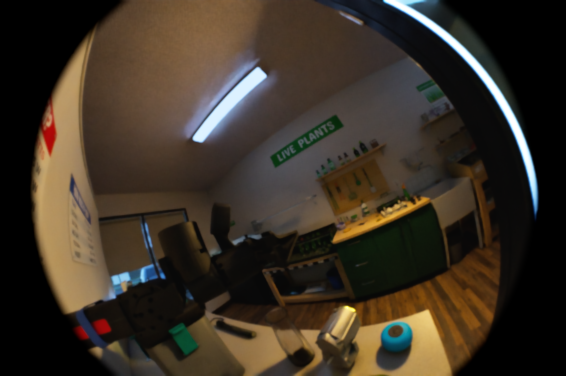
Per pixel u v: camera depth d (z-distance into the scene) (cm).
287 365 24.7
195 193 307.2
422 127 126.0
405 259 106.2
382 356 16.7
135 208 177.5
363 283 126.2
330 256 155.7
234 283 16.8
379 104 158.0
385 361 14.9
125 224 154.8
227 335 45.7
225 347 26.3
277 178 240.5
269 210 250.6
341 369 18.3
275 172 241.9
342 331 22.1
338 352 18.7
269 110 178.2
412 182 145.5
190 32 51.9
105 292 38.9
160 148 142.2
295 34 83.3
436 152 125.4
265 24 67.8
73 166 24.2
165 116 108.4
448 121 109.4
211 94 116.1
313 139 208.0
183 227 15.5
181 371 13.3
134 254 149.2
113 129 76.8
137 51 40.7
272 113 186.6
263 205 256.2
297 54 106.2
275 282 220.5
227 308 225.3
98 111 51.8
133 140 105.1
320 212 208.7
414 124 137.3
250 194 269.4
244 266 18.1
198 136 155.6
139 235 170.0
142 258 158.1
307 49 102.4
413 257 102.1
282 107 181.9
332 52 110.9
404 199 136.1
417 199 108.2
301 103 187.1
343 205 191.1
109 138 80.0
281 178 237.0
